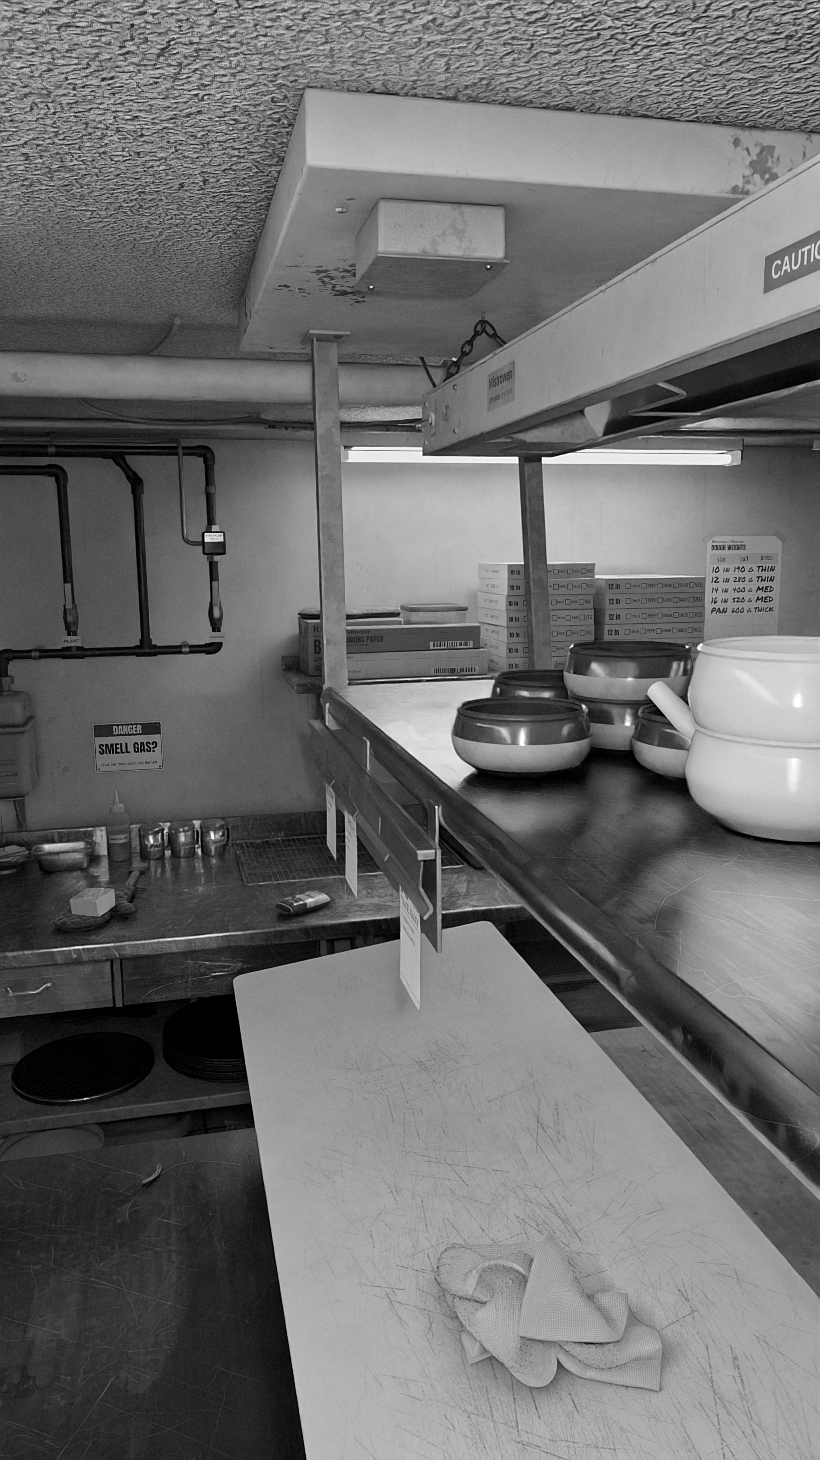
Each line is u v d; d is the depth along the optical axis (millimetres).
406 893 823
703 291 524
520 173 757
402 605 3094
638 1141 1134
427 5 611
